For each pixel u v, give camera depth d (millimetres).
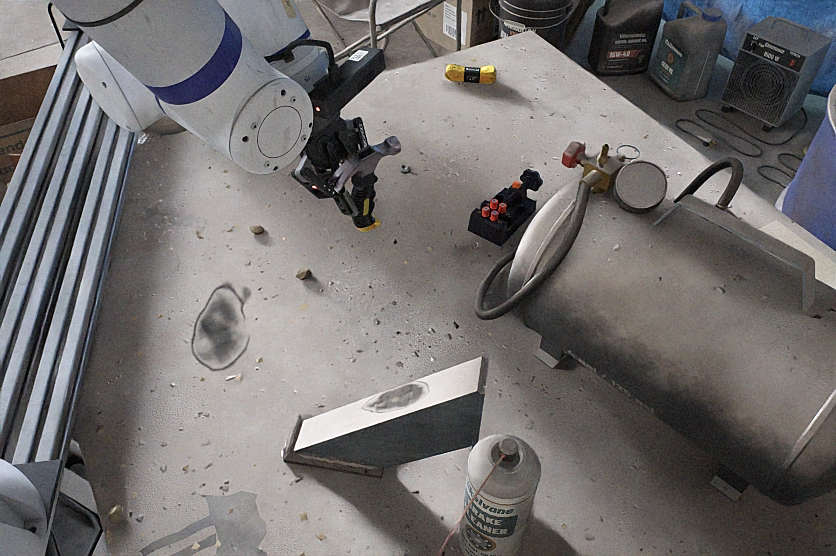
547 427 841
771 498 720
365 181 921
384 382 883
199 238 1055
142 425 838
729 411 680
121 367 895
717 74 3046
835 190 1331
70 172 1096
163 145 1212
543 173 1169
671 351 706
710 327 687
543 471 802
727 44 3083
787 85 2617
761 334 667
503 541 675
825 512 772
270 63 817
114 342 922
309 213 1097
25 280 940
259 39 802
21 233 1014
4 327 885
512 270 815
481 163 1186
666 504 776
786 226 1086
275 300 974
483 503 629
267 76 662
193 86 609
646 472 802
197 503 772
